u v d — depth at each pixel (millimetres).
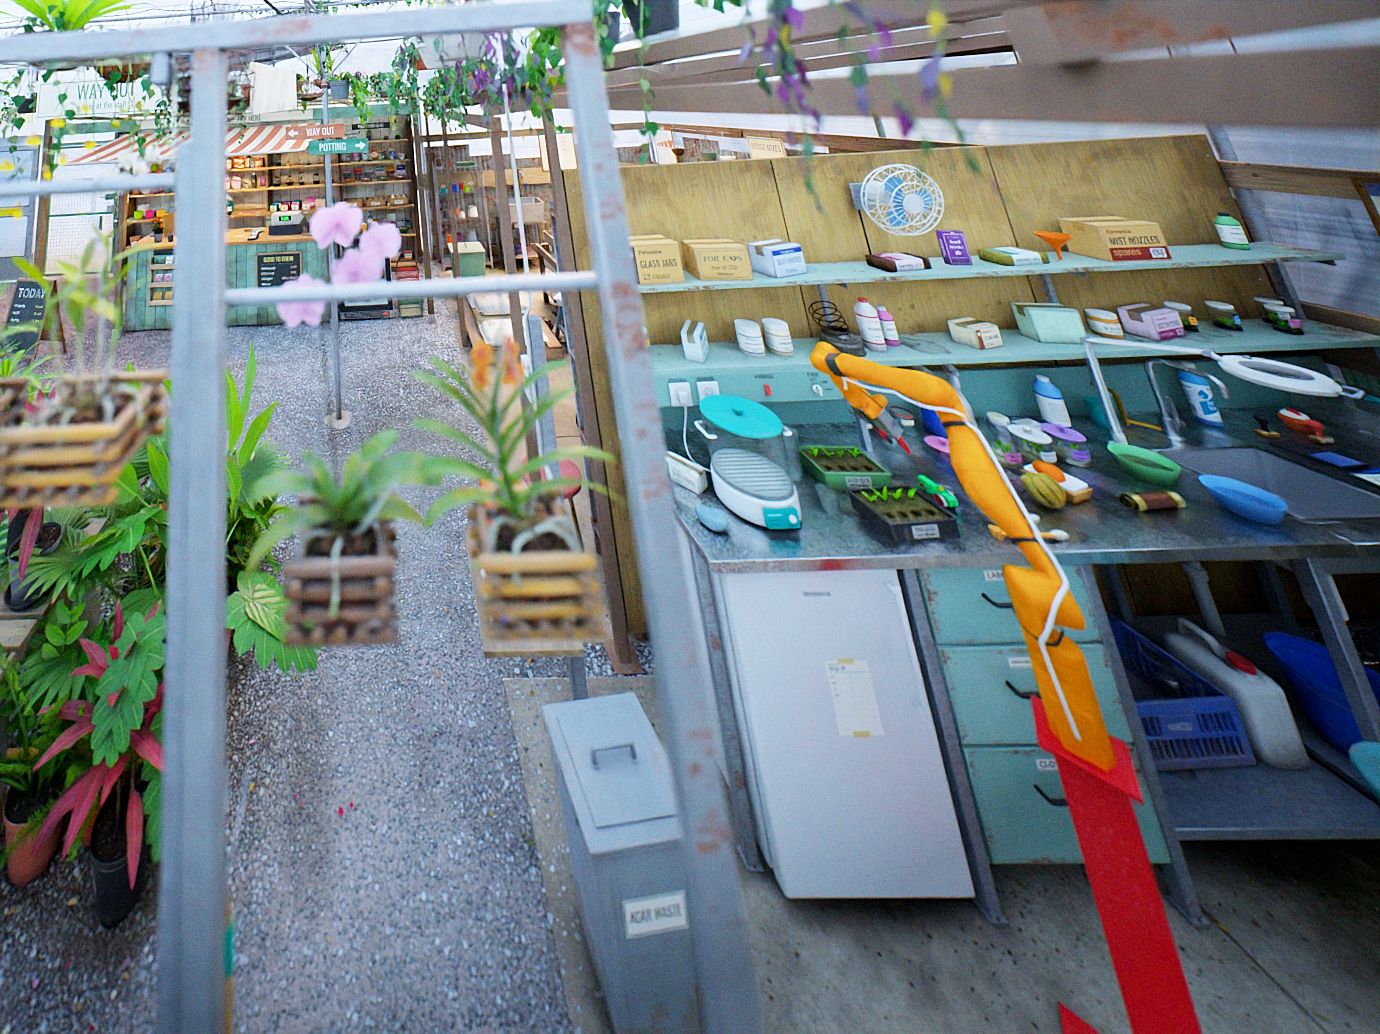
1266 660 1764
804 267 2174
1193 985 1254
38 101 4411
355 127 7506
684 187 2421
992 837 1399
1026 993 1258
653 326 2297
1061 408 1987
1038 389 2031
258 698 1999
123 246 5627
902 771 1444
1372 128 395
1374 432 1892
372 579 649
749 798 1532
